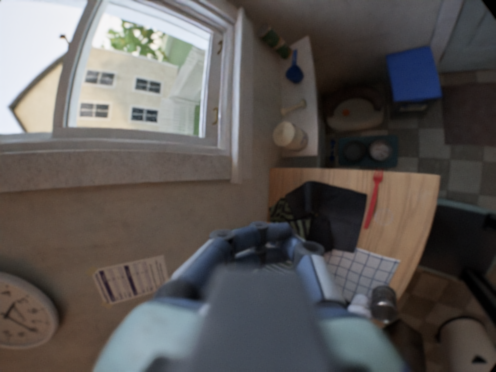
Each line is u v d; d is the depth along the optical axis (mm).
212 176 431
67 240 193
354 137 949
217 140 494
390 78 458
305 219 509
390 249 279
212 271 55
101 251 249
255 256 100
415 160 609
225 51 425
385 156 775
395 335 500
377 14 250
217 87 455
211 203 461
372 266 316
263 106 569
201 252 64
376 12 243
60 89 158
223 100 456
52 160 155
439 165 480
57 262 172
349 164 1015
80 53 165
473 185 305
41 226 151
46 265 152
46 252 156
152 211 336
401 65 385
